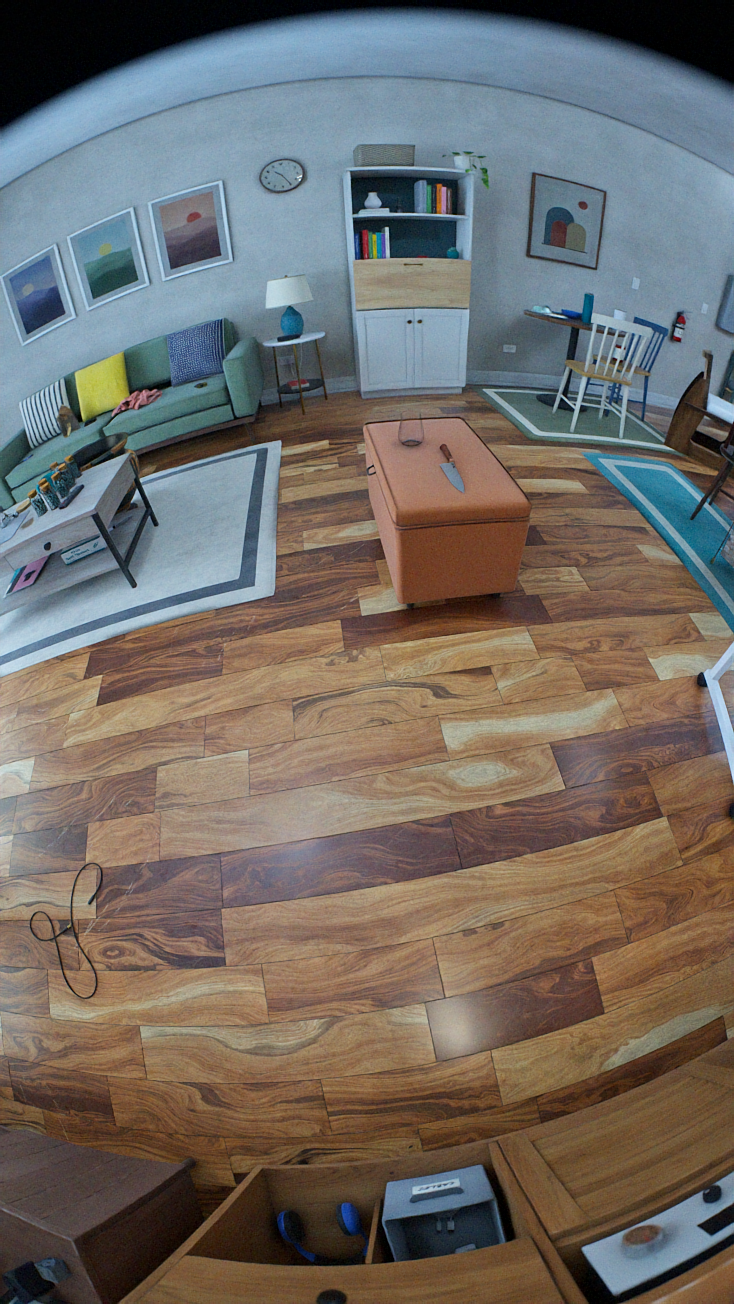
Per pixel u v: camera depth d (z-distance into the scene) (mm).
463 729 1245
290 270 1742
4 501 1876
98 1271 201
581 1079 799
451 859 1071
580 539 1691
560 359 2623
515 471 1984
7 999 829
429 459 1231
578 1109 762
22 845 1069
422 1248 506
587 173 984
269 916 1005
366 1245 494
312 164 966
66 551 1473
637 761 1189
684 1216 241
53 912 977
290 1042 861
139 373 1932
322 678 1337
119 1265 244
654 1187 318
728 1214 203
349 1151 732
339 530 1713
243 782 1175
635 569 1606
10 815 1116
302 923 999
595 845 1077
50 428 1868
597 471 2042
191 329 1745
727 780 1151
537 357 2612
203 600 1530
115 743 1242
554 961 944
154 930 976
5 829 1092
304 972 943
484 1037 866
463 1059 842
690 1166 327
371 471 1451
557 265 1825
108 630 1489
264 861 1071
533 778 1170
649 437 2427
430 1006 905
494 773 1179
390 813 1131
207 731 1255
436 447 1279
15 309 1108
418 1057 847
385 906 1019
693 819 1098
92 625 1512
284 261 1665
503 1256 272
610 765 1184
